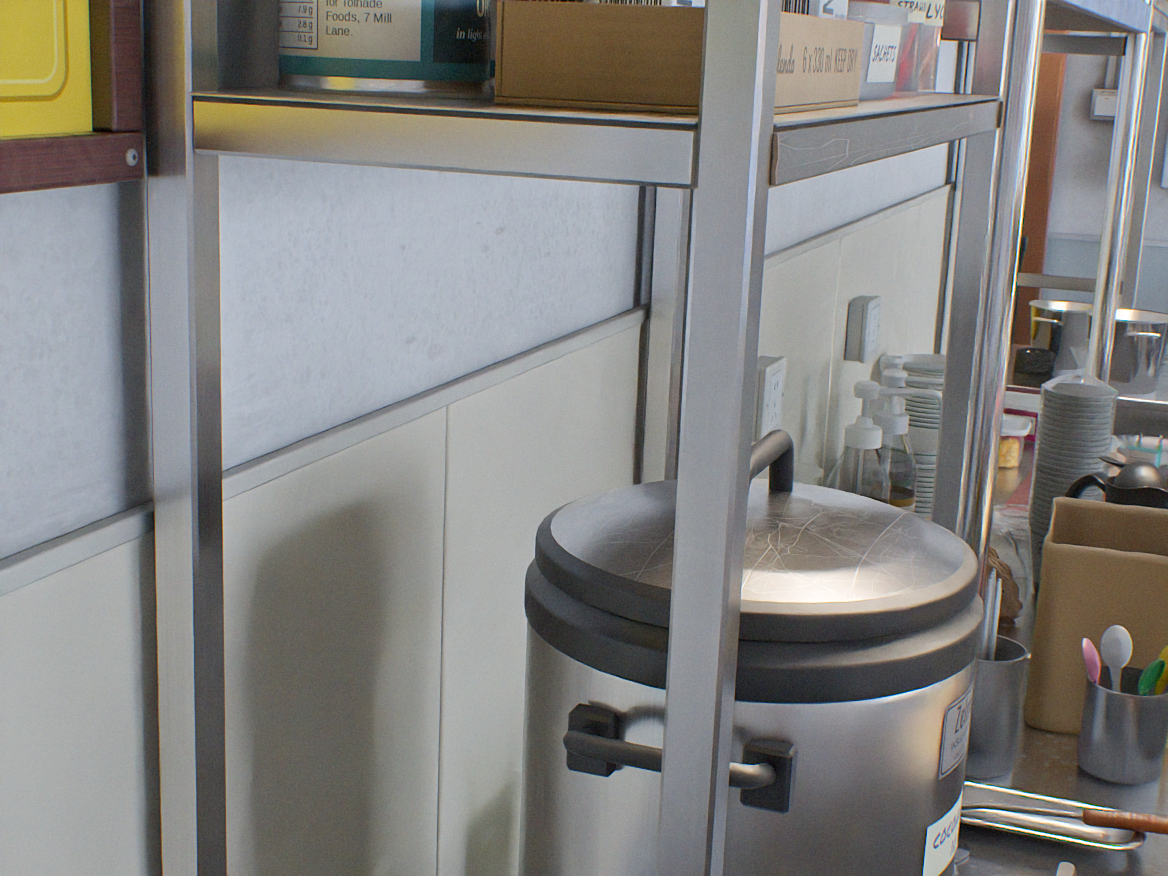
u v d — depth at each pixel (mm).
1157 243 4831
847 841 810
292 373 919
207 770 812
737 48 634
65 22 693
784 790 778
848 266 2256
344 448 964
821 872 809
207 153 733
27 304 705
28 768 733
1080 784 1661
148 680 812
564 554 846
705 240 654
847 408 2372
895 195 2558
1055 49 2887
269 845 947
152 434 775
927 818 838
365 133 700
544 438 1271
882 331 2557
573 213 1289
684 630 693
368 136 700
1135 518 1904
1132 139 2868
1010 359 3599
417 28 755
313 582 957
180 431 767
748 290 654
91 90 714
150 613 806
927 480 2352
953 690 833
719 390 665
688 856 715
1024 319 4895
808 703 785
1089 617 1751
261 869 941
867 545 844
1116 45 2849
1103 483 2071
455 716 1175
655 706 800
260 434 895
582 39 714
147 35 729
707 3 635
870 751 801
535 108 702
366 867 1071
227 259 844
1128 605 1735
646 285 1479
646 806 813
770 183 664
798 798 797
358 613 1015
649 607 794
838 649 787
